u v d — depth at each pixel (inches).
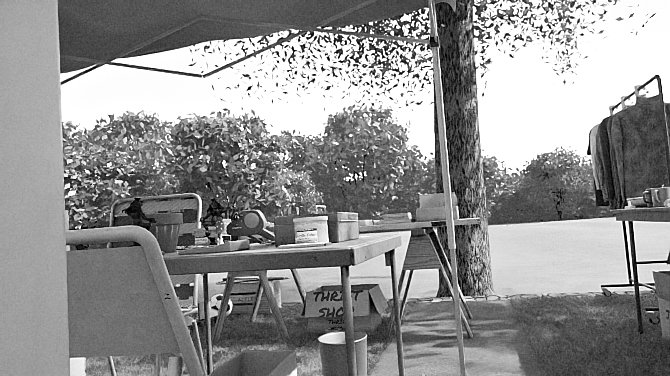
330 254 48.30
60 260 3.74
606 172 156.87
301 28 103.83
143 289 30.62
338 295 145.89
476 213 300.01
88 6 103.76
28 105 3.58
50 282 3.63
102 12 105.42
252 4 102.32
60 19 110.93
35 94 3.65
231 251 54.89
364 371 85.69
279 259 49.49
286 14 107.39
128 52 113.82
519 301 176.75
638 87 149.36
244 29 111.17
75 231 30.07
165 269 30.10
